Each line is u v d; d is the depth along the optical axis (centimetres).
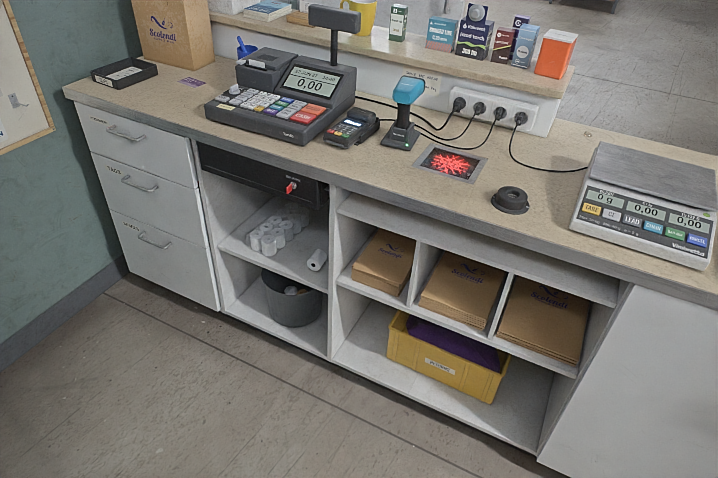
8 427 166.8
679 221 108.8
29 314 186.5
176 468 159.0
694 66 480.2
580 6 636.7
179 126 145.6
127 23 184.5
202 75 173.9
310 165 131.3
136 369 186.7
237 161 142.6
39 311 190.1
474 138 147.4
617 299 116.9
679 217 109.4
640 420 128.0
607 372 124.2
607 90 422.4
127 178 171.2
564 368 135.7
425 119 154.1
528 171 134.2
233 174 146.4
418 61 151.6
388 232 167.5
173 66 178.9
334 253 149.5
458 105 148.0
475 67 148.4
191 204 164.7
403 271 153.0
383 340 189.4
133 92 160.5
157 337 198.7
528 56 146.8
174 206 169.8
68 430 167.0
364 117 142.0
